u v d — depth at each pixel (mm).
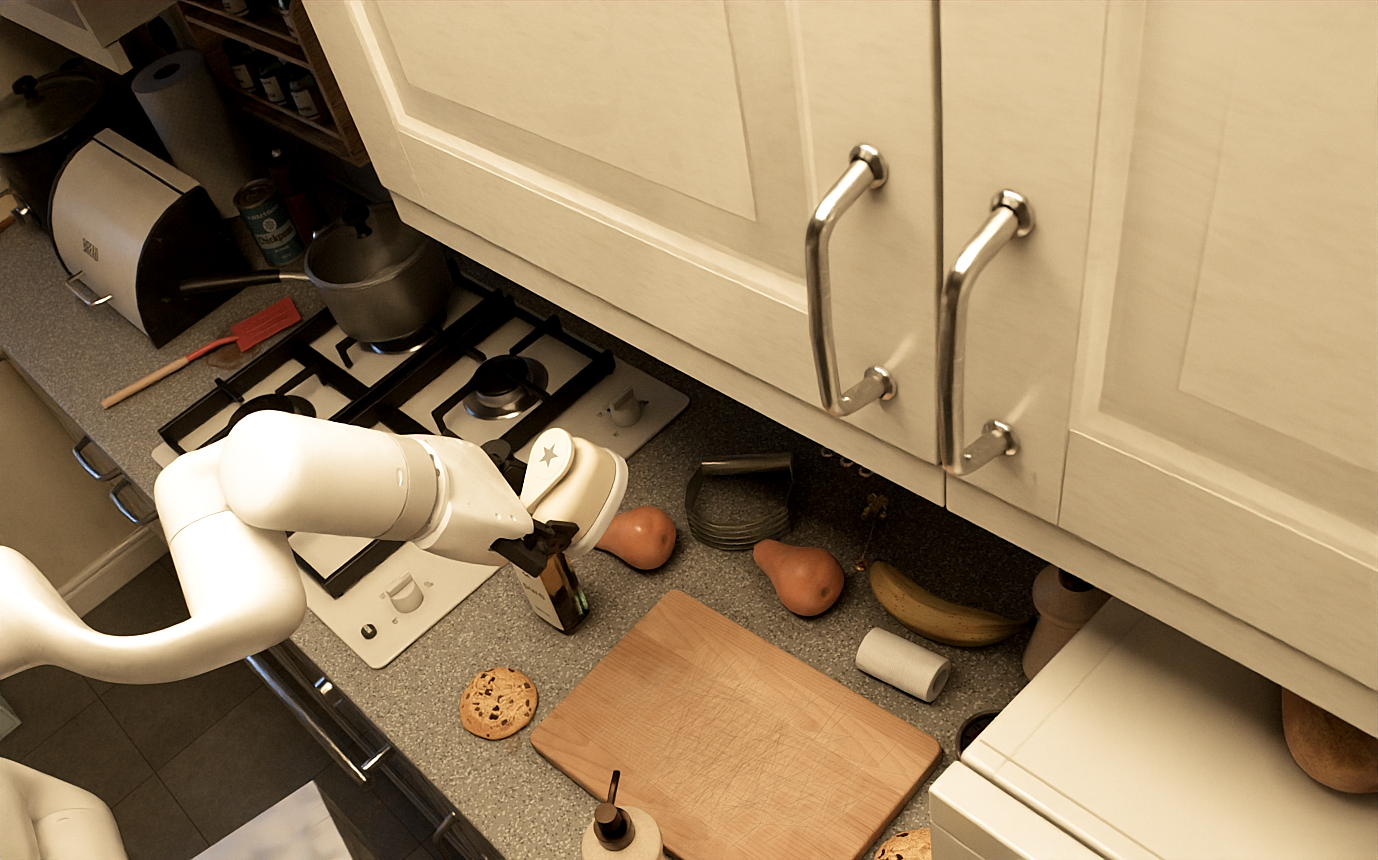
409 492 775
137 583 2840
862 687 1088
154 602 2783
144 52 2250
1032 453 557
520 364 1462
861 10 456
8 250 2077
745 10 510
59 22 1365
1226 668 718
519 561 867
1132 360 480
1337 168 355
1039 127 430
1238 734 691
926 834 976
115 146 1822
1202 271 419
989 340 528
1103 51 389
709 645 1135
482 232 863
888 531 1191
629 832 887
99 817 1085
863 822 984
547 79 662
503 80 699
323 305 1710
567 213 746
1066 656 751
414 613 1285
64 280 1954
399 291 1477
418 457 787
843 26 469
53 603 744
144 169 1859
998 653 1074
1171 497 507
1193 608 551
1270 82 353
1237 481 479
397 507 771
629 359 1461
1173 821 670
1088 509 554
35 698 2689
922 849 968
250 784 2376
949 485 633
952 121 459
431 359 1505
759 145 563
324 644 1300
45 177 1924
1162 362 465
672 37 555
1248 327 420
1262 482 472
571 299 832
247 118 2056
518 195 780
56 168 1915
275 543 754
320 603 1332
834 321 605
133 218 1700
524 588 1199
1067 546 592
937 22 438
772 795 1020
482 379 1443
